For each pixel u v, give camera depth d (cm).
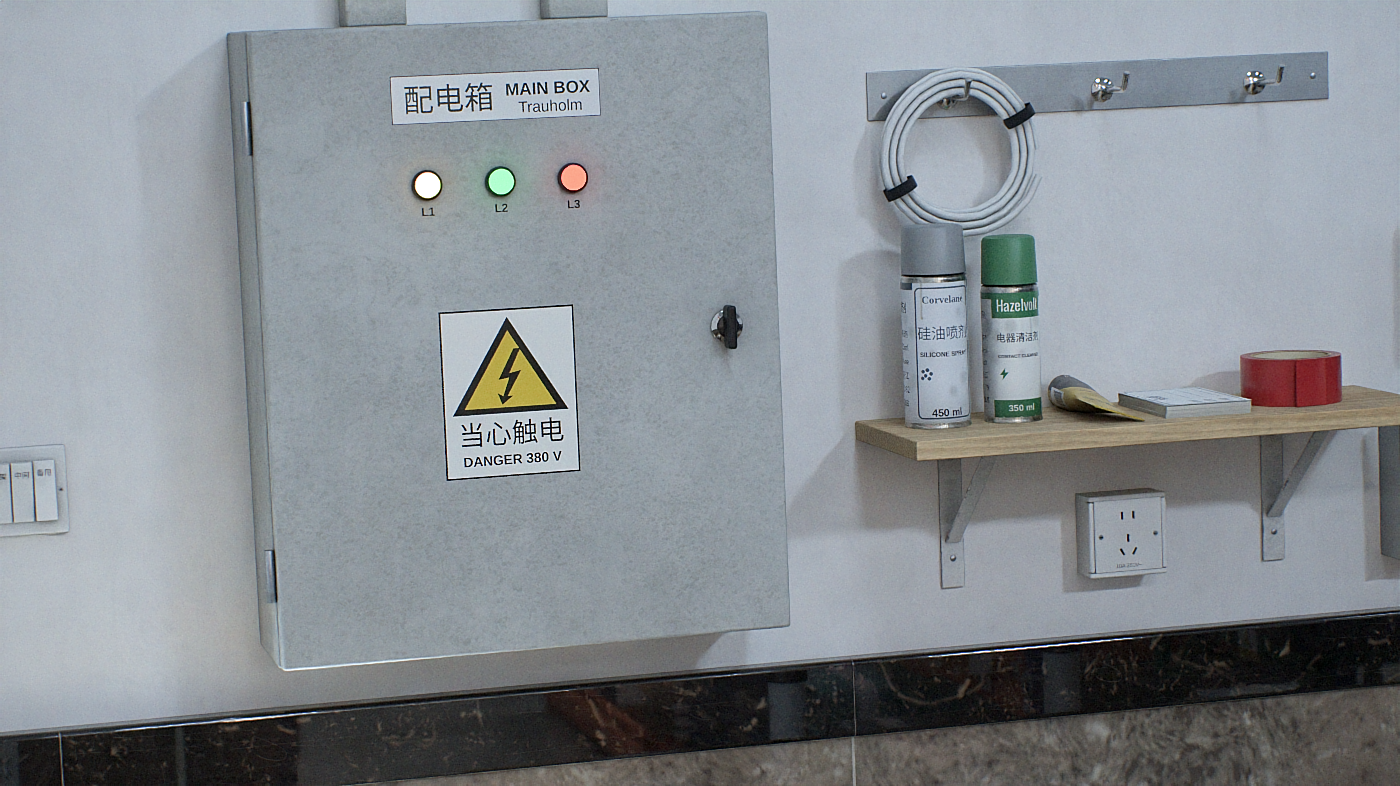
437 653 319.8
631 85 319.6
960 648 348.2
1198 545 356.4
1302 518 359.2
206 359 327.6
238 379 328.6
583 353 320.8
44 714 326.8
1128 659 352.3
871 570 347.2
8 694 325.7
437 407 317.7
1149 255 351.9
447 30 314.6
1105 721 353.3
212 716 328.6
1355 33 355.6
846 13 341.1
